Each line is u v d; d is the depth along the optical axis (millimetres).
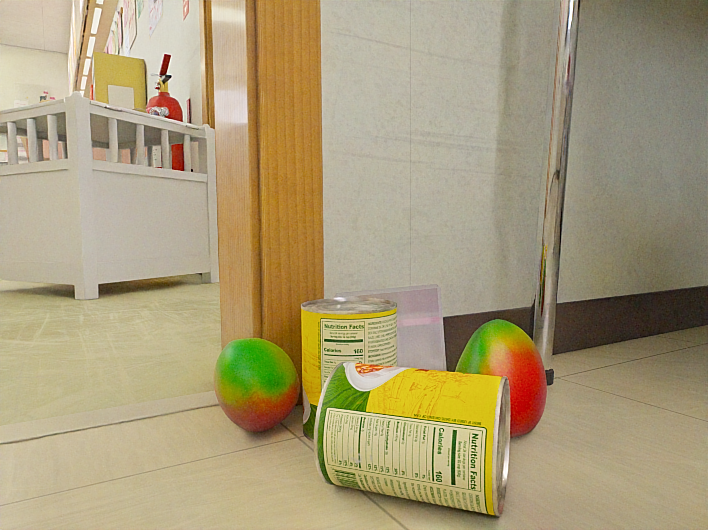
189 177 1490
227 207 500
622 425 418
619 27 687
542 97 621
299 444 386
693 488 316
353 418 289
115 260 1283
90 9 3693
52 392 515
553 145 504
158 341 749
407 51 517
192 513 293
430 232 547
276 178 444
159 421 434
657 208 760
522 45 598
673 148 771
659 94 744
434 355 520
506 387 317
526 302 629
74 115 1175
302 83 450
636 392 501
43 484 328
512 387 367
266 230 442
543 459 358
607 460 355
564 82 497
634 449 373
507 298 612
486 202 585
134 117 1317
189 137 1487
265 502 304
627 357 637
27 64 6546
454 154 557
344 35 480
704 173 820
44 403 482
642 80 721
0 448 383
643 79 722
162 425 425
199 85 1783
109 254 1267
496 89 582
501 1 577
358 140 495
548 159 508
